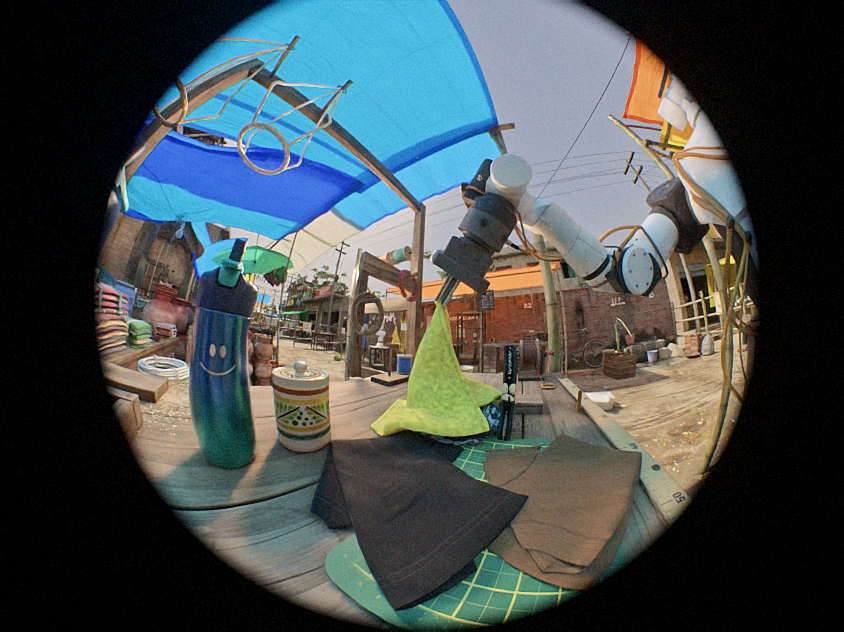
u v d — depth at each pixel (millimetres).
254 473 51
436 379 271
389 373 516
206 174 435
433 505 69
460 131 919
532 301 4214
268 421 140
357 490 76
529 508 50
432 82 501
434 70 418
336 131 439
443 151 1185
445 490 85
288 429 112
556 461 92
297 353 4719
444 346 289
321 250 2874
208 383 55
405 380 521
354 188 1477
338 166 1133
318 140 783
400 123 803
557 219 198
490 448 154
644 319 2250
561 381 373
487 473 107
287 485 59
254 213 1300
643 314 2293
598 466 59
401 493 81
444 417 206
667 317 1733
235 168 571
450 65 385
